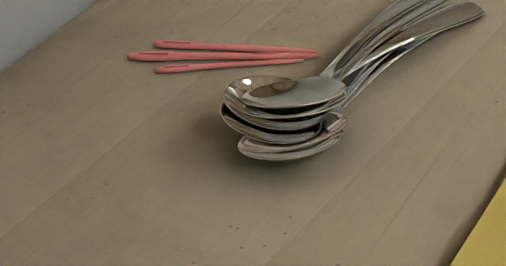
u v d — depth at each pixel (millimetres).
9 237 530
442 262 491
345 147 564
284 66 630
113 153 577
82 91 627
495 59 617
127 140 586
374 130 574
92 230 529
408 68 618
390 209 523
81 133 594
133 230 526
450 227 509
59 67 650
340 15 671
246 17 678
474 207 519
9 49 691
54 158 578
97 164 571
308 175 549
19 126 605
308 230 516
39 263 513
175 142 580
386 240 506
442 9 647
